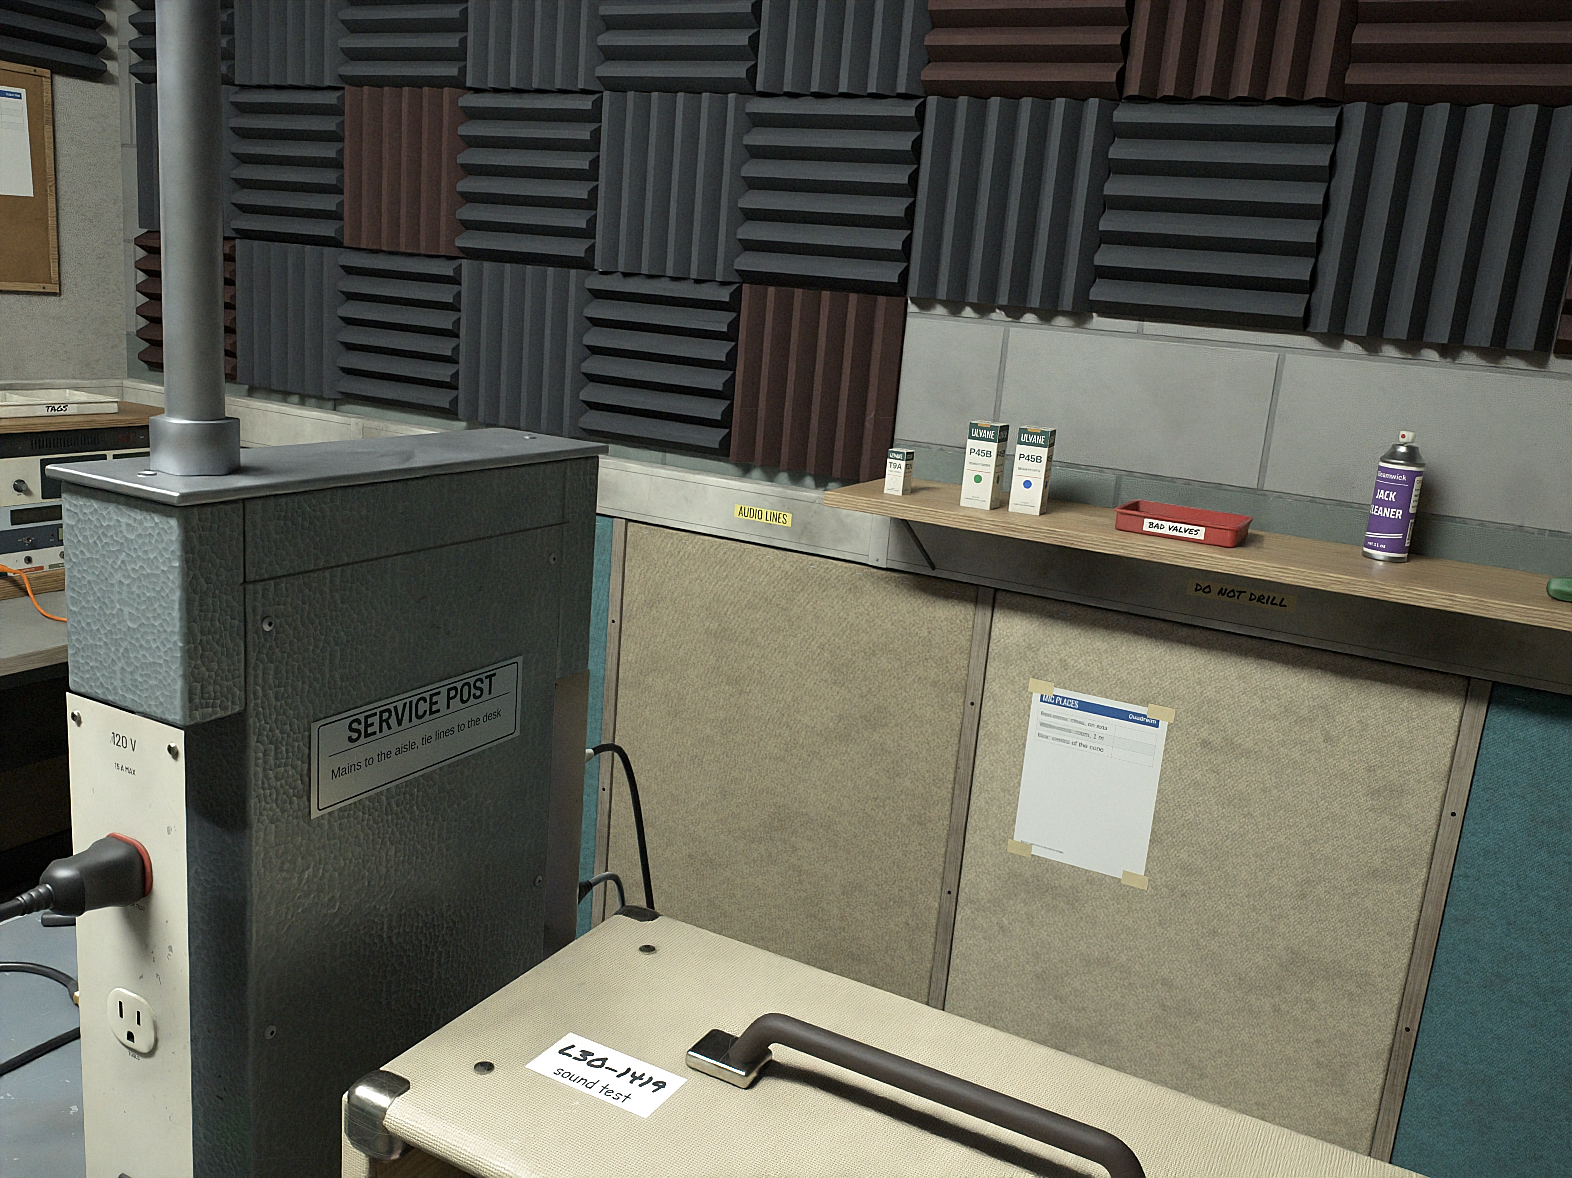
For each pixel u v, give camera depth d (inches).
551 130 89.85
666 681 93.22
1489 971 70.98
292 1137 26.52
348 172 98.94
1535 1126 71.17
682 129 85.28
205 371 22.77
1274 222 70.45
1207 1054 79.11
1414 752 70.95
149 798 23.12
